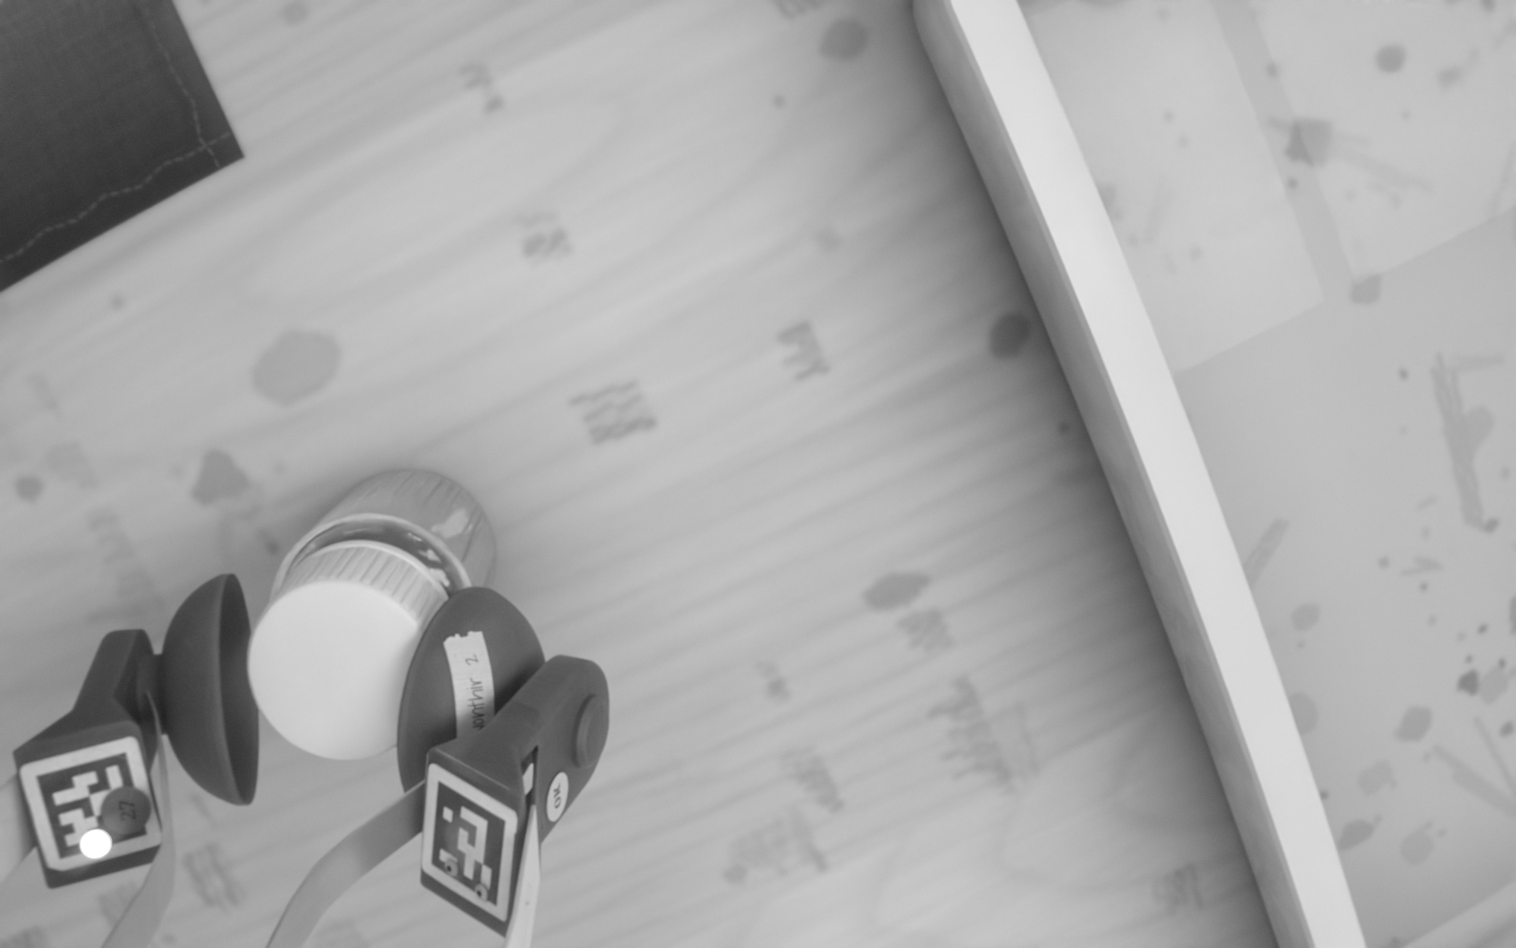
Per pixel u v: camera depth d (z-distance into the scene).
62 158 0.267
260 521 0.288
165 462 0.283
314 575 0.207
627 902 0.317
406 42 0.273
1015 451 0.308
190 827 0.299
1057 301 0.280
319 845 0.304
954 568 0.311
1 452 0.277
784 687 0.311
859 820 0.320
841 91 0.287
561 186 0.283
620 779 0.310
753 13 0.281
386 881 0.308
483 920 0.184
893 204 0.293
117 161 0.268
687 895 0.318
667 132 0.284
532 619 0.301
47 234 0.269
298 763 0.300
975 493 0.308
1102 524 0.314
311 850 0.304
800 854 0.320
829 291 0.295
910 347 0.300
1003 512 0.310
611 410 0.294
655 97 0.282
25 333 0.273
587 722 0.208
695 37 0.281
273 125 0.273
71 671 0.289
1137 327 0.244
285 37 0.269
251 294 0.279
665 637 0.305
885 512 0.306
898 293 0.297
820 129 0.288
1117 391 0.245
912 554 0.309
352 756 0.210
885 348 0.299
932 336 0.300
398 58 0.273
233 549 0.289
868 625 0.311
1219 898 0.338
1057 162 0.236
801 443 0.301
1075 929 0.334
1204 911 0.339
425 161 0.278
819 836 0.320
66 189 0.268
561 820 0.311
